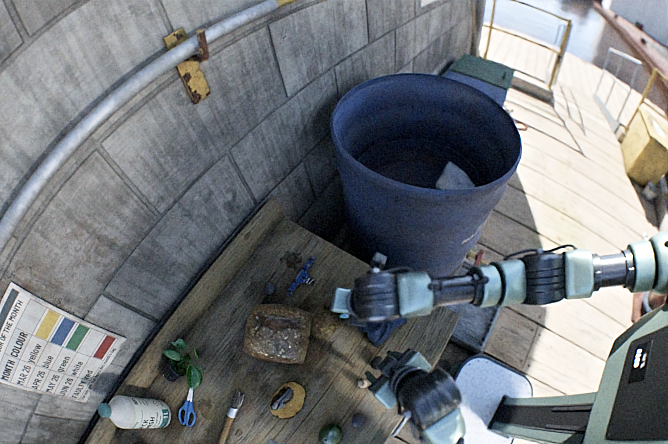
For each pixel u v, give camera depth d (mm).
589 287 330
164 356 636
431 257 859
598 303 1288
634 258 273
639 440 130
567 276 367
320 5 607
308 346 653
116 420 395
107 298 479
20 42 143
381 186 638
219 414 571
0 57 124
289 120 760
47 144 265
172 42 368
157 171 489
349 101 852
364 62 919
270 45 569
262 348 592
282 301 724
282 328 602
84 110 301
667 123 2738
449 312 654
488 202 662
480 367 1058
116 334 521
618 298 1259
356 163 654
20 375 270
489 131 835
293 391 587
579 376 1092
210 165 609
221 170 641
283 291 739
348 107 858
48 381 344
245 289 753
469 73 1572
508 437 849
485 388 1002
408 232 757
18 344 271
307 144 887
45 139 258
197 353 621
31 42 161
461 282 408
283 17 546
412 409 314
